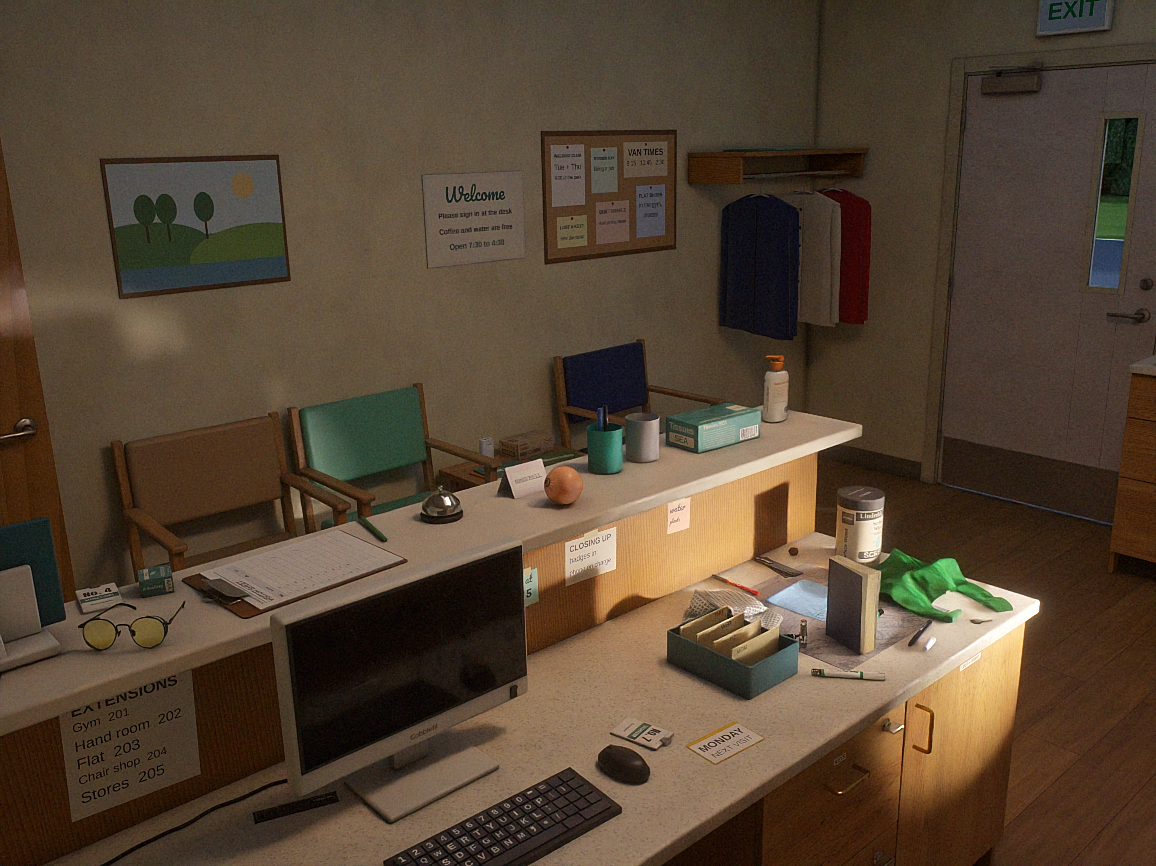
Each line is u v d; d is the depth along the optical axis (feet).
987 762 7.927
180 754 5.519
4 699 4.614
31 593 5.020
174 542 10.145
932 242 17.183
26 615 5.024
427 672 5.592
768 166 17.742
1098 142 14.961
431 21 12.856
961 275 16.925
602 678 6.796
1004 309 16.498
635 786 5.649
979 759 7.813
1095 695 11.156
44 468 10.306
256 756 5.836
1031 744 10.285
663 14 15.449
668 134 15.970
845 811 6.547
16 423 10.036
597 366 15.392
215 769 5.678
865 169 17.840
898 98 17.131
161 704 5.393
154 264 11.140
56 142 10.297
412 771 5.761
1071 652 12.089
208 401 11.844
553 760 5.903
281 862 5.109
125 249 10.912
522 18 13.761
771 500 8.722
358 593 5.232
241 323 11.934
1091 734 10.435
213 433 11.600
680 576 8.092
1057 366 16.048
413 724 5.596
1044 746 10.247
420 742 5.839
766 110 17.432
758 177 16.103
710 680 6.711
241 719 5.727
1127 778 9.714
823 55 18.013
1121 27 14.449
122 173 10.751
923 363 17.743
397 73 12.676
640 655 7.090
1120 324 15.236
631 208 15.734
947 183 16.746
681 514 7.955
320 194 12.293
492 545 5.816
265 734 5.848
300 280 12.326
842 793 6.217
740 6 16.532
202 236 11.430
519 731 6.203
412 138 12.984
